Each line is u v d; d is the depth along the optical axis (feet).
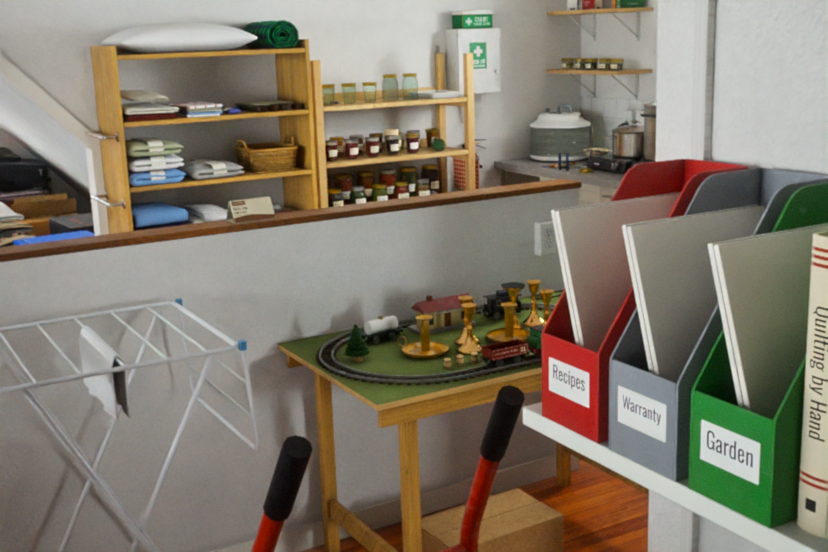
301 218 10.488
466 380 9.246
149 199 16.194
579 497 12.239
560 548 10.512
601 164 17.519
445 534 10.131
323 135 16.325
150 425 10.096
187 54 14.815
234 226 10.144
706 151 3.580
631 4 17.892
